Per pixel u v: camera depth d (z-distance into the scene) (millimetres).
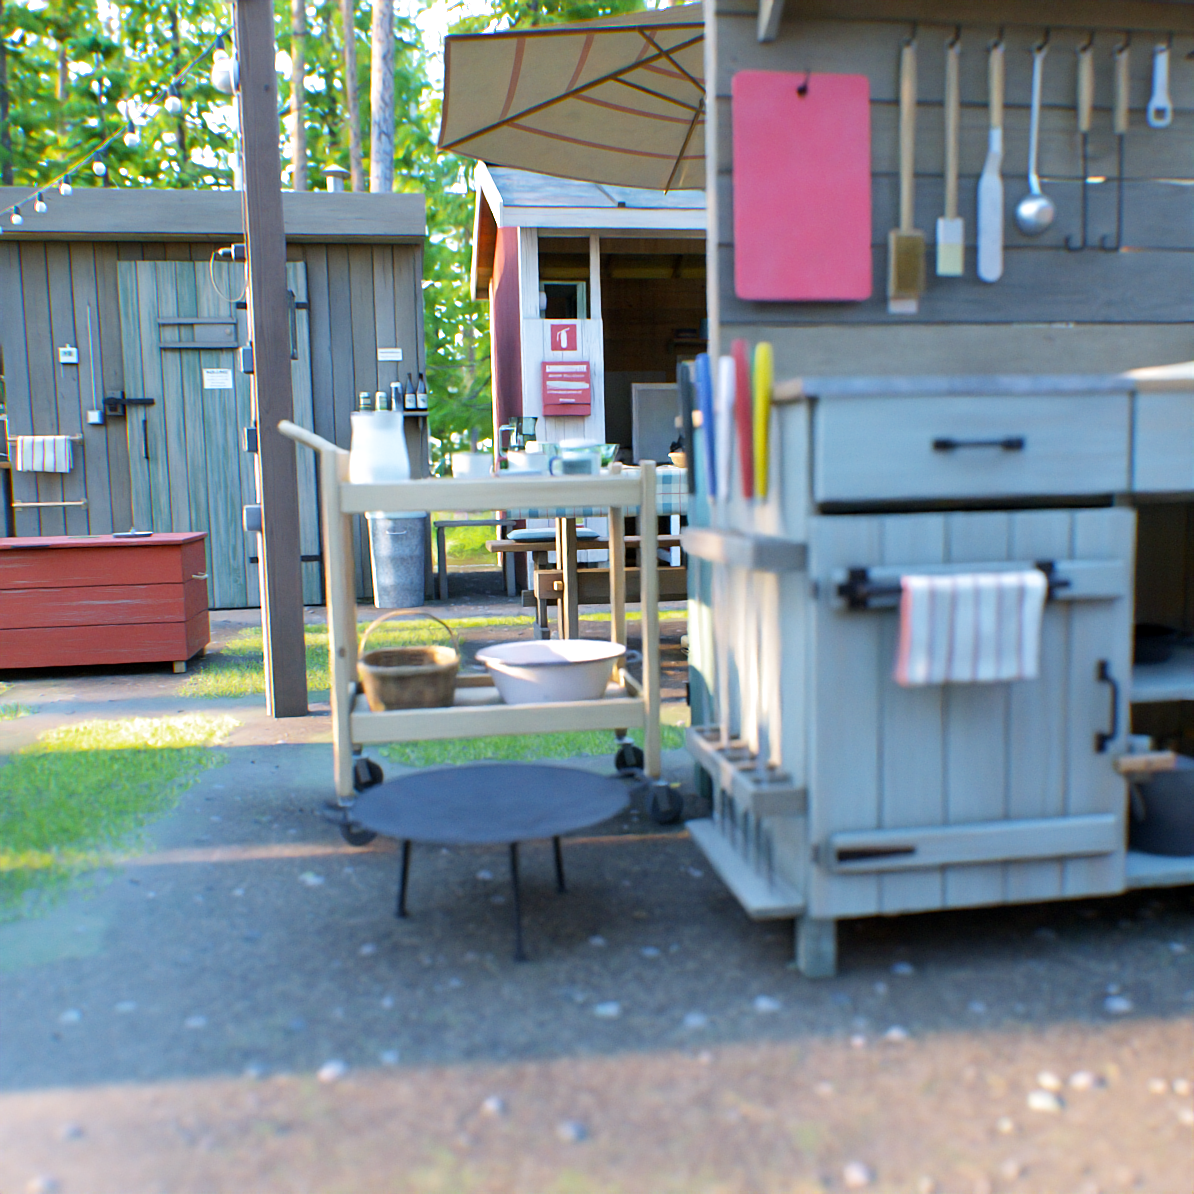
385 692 2394
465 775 2111
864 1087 1400
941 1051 1483
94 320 6442
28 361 6413
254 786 2825
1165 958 1743
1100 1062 1447
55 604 4387
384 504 2283
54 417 6462
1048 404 1635
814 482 1614
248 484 6584
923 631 1553
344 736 2312
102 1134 1334
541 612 4917
